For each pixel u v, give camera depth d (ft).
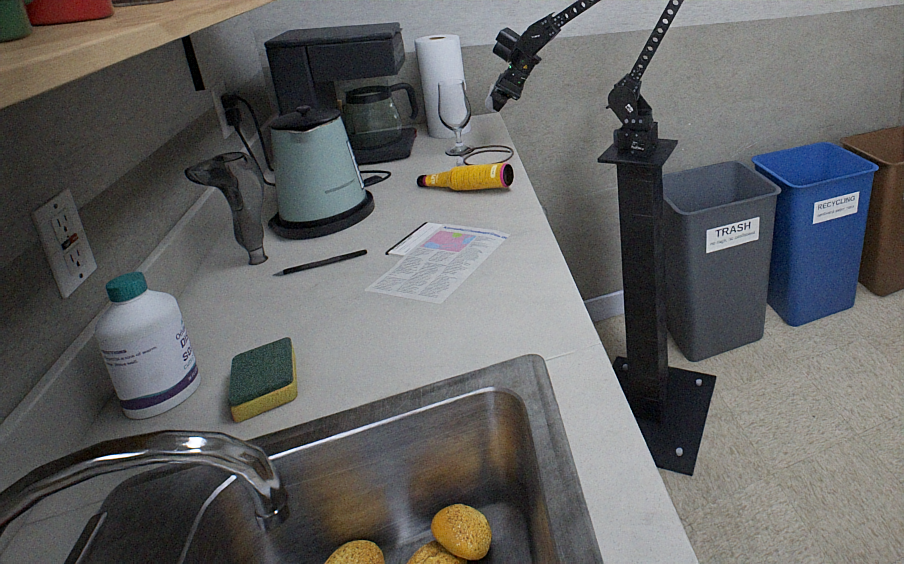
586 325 2.622
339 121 3.596
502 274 3.040
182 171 3.267
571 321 2.652
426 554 2.078
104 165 2.549
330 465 2.069
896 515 4.606
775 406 5.696
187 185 3.304
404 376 2.348
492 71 5.786
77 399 2.097
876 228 7.109
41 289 2.073
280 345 2.401
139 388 2.135
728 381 6.031
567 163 6.373
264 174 4.467
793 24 7.148
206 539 1.801
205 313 2.791
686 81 6.729
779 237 6.672
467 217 3.676
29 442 1.853
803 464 5.069
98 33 1.396
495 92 4.638
